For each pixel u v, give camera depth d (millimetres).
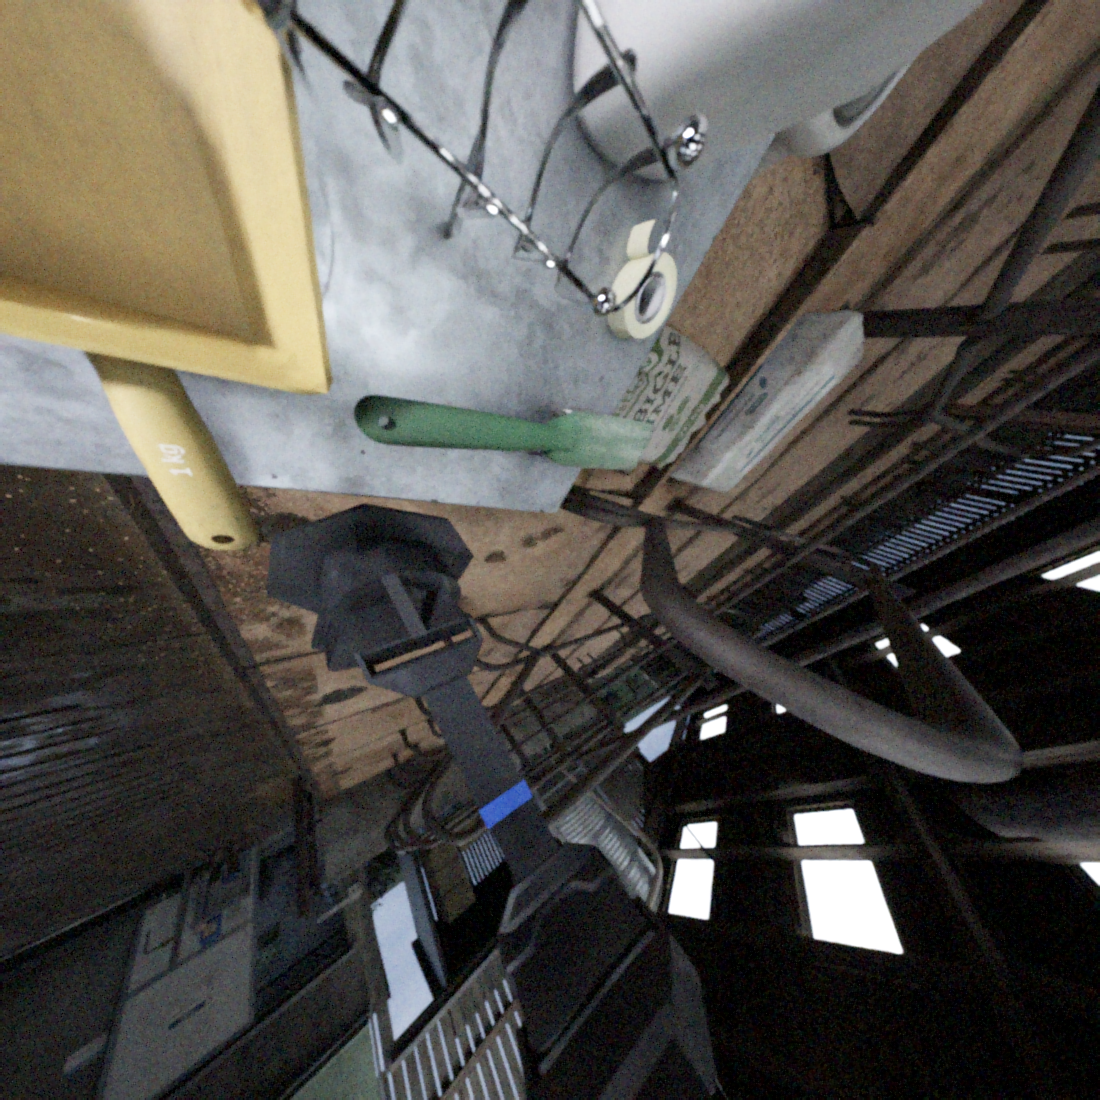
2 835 1413
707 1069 119
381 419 205
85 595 802
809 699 251
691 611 322
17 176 96
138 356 92
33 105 90
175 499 135
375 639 222
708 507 2124
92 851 2021
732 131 133
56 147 95
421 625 231
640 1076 115
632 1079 115
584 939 173
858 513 1203
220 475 138
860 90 114
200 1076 2992
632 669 2192
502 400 238
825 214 799
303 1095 3062
